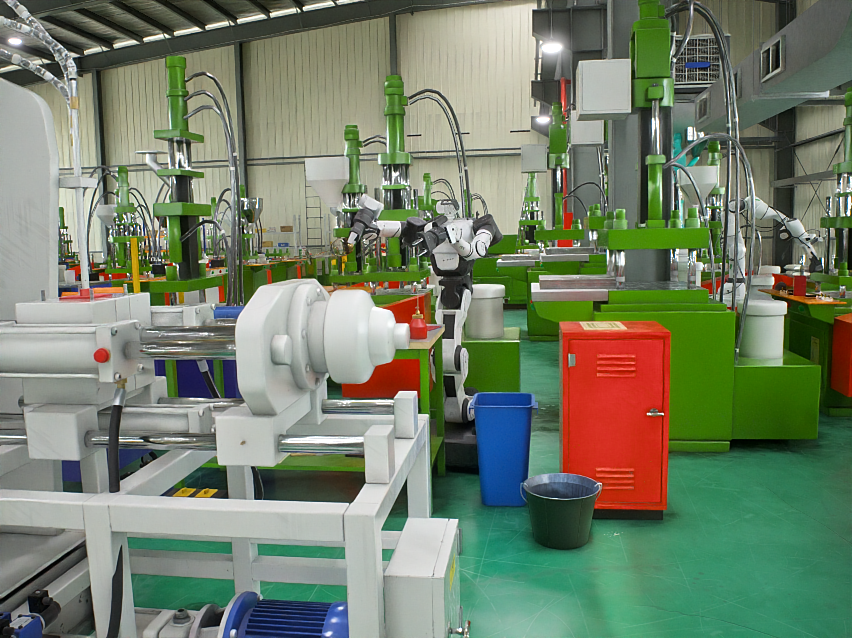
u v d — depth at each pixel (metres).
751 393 4.218
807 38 6.285
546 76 14.943
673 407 4.259
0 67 22.285
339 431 2.090
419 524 1.687
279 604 1.818
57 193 2.135
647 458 3.216
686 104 12.304
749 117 9.343
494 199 20.876
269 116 21.467
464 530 3.224
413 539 1.604
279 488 3.815
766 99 8.001
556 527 2.973
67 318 1.665
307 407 1.855
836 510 3.297
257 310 1.504
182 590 2.712
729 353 4.179
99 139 21.966
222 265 13.498
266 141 21.569
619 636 2.335
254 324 1.471
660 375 3.166
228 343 1.538
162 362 4.510
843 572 2.698
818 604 2.476
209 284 4.773
